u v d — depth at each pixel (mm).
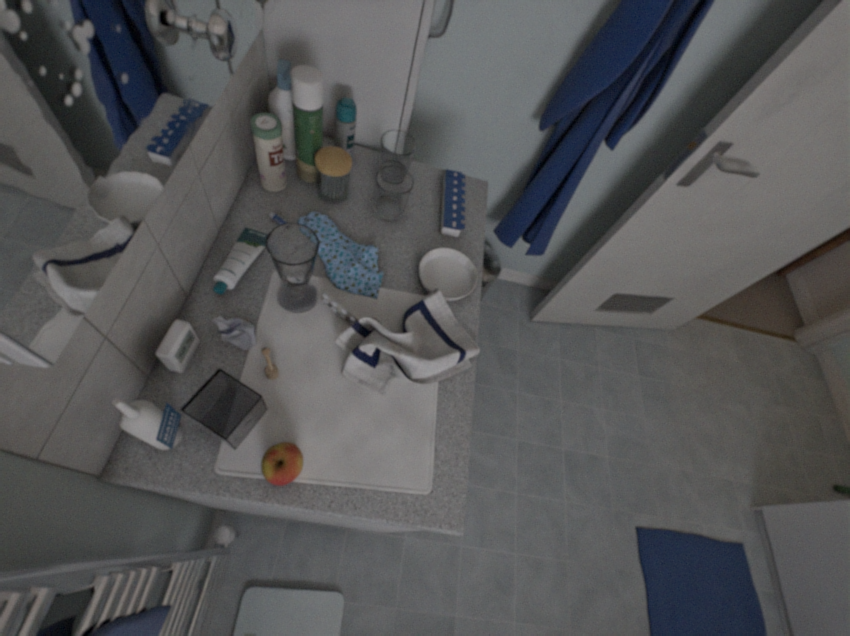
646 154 1356
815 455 1947
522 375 1800
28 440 437
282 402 689
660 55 997
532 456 1640
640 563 1537
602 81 1027
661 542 1586
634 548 1561
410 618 1306
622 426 1792
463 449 721
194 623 926
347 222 895
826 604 1409
